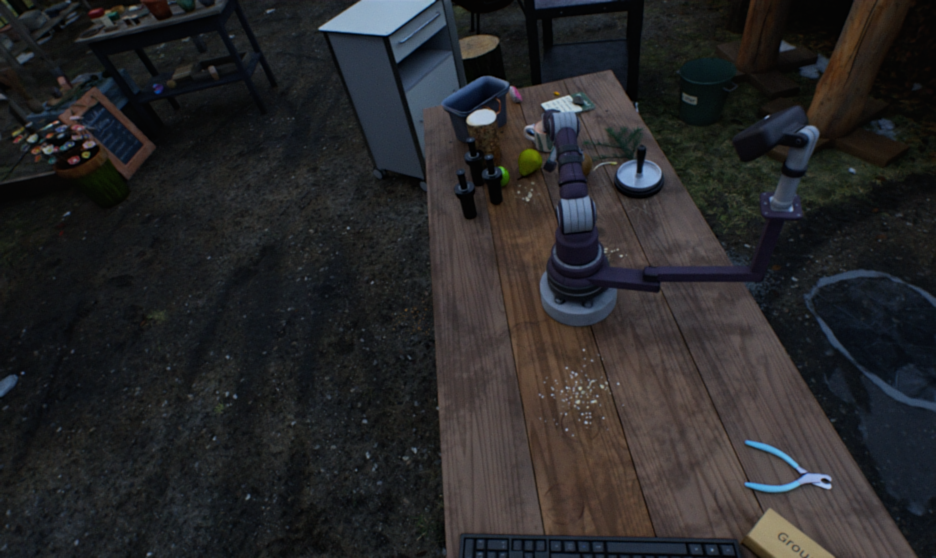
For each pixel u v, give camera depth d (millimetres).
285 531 1700
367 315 2277
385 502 1705
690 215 1277
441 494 1689
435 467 1754
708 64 2712
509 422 998
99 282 2806
